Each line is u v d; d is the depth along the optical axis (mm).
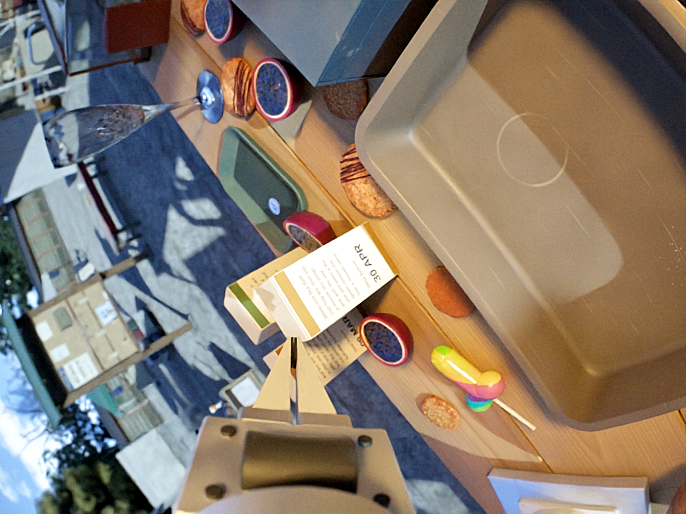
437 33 192
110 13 382
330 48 208
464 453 439
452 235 267
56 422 3098
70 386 3465
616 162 193
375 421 2418
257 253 2445
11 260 21680
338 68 229
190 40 448
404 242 356
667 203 178
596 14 158
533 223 254
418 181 277
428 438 480
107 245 7621
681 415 219
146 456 7096
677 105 149
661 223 186
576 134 204
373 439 142
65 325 3709
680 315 195
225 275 3020
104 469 18064
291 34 222
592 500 294
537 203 245
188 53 465
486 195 271
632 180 190
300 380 198
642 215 194
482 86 233
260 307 384
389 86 227
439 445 469
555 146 217
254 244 2410
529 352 251
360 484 115
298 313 305
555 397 244
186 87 509
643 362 224
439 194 279
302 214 392
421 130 284
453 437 440
